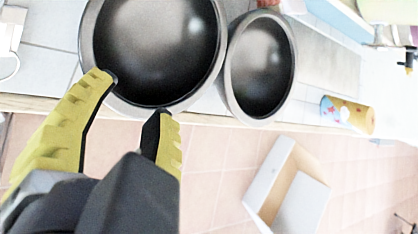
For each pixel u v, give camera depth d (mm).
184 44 370
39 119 995
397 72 1269
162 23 363
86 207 67
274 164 1782
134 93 292
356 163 2872
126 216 55
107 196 60
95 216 58
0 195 908
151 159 121
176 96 306
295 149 1948
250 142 1762
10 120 865
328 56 724
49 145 90
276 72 473
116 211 55
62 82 293
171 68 351
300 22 653
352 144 2832
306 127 620
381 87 1103
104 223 52
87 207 66
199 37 368
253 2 520
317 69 677
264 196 1623
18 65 263
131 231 53
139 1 338
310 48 659
